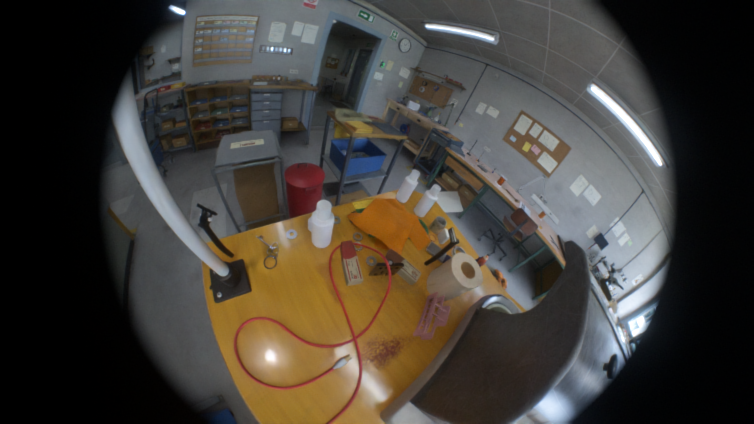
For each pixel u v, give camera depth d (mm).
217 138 1368
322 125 2985
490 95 2105
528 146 1890
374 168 1371
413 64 2841
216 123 1292
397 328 252
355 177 1233
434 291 323
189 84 731
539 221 1646
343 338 209
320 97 4901
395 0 1170
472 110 2433
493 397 67
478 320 255
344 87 5139
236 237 248
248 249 247
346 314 240
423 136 3361
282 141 2075
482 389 88
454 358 189
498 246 1914
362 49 3959
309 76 1938
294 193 1014
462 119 2625
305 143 2253
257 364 115
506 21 737
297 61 1640
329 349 186
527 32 691
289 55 1497
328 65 4882
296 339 177
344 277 299
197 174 1031
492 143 2345
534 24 532
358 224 391
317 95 5042
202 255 112
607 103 473
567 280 128
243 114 1638
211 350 315
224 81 1079
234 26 691
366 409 118
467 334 236
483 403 67
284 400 89
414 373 187
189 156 1089
